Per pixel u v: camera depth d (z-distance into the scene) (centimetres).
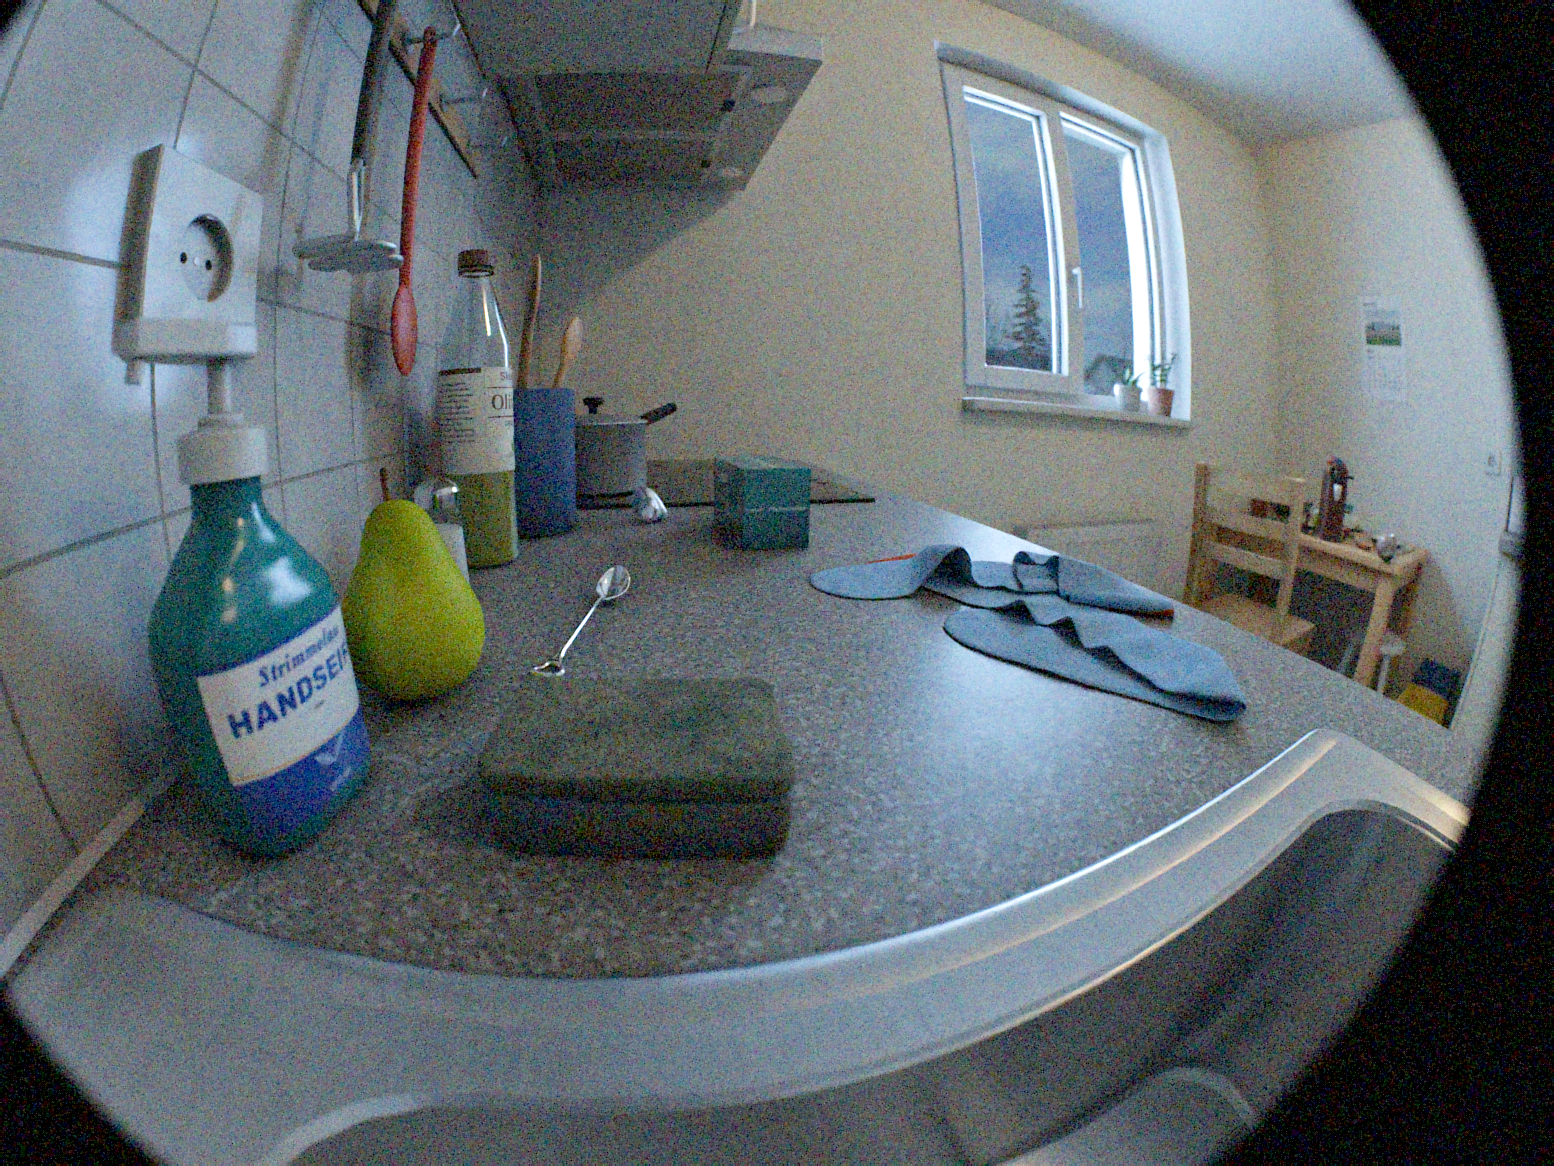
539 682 20.5
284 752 13.4
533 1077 7.7
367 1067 6.9
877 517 67.2
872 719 23.2
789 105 79.0
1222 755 15.5
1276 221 136.7
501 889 13.7
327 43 22.8
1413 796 6.9
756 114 83.1
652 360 130.6
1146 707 20.6
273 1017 7.3
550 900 13.5
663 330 129.5
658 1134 7.4
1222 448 156.9
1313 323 131.0
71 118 7.6
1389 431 98.3
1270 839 10.0
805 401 136.3
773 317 131.6
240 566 13.1
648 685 20.4
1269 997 9.1
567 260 123.9
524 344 51.9
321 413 31.1
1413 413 84.5
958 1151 9.7
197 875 11.0
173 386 17.1
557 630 33.7
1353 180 85.5
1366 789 9.2
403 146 38.8
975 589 38.9
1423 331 72.2
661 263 126.4
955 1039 8.1
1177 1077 10.6
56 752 9.3
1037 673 25.7
